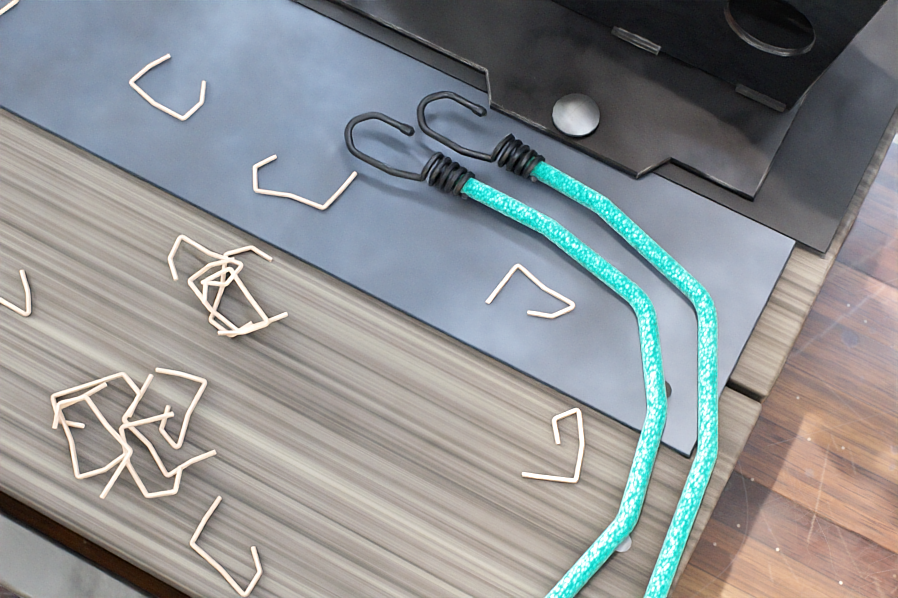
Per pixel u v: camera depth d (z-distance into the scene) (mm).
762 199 707
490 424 674
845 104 725
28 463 667
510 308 689
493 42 731
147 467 666
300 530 656
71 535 832
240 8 744
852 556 829
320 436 671
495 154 702
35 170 717
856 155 715
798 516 837
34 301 694
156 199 712
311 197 708
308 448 669
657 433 660
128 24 741
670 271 685
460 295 691
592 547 646
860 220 901
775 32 734
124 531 656
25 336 688
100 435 671
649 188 710
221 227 707
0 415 674
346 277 694
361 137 719
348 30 740
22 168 718
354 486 663
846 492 842
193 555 652
